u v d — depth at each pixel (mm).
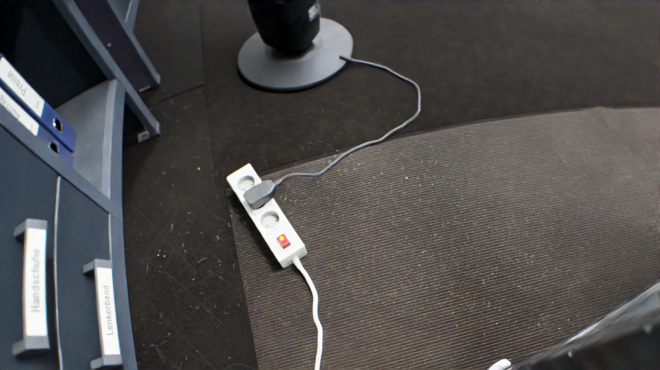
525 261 757
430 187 785
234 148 812
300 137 810
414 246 766
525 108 814
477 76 830
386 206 780
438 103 818
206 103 839
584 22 873
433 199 780
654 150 797
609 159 792
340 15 875
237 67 852
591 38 860
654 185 782
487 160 793
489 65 836
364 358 737
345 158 799
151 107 848
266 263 768
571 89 825
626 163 790
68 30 457
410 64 838
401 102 820
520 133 803
